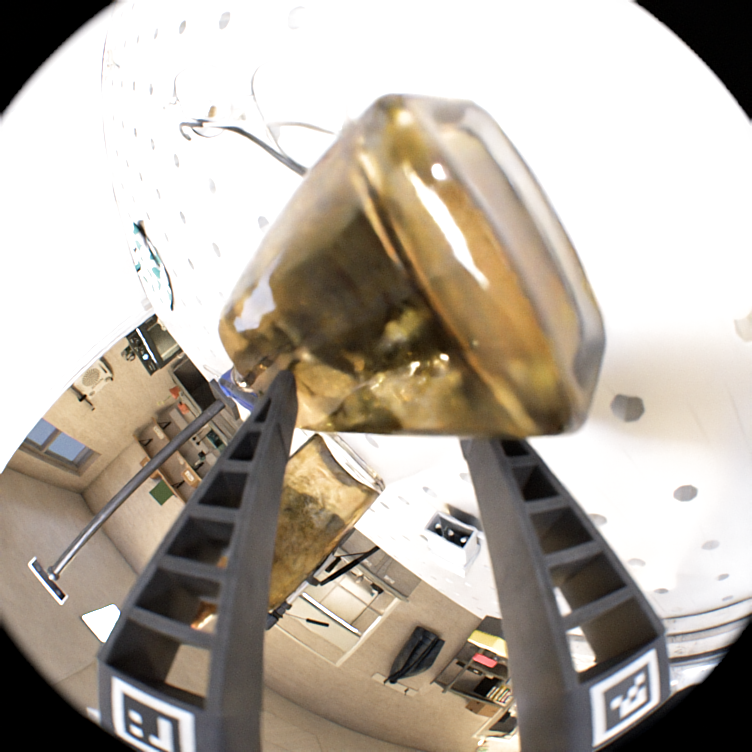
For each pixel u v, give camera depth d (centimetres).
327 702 215.1
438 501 21.4
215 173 14.0
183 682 122.4
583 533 5.8
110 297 46.1
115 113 17.3
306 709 203.6
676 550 8.6
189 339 44.3
